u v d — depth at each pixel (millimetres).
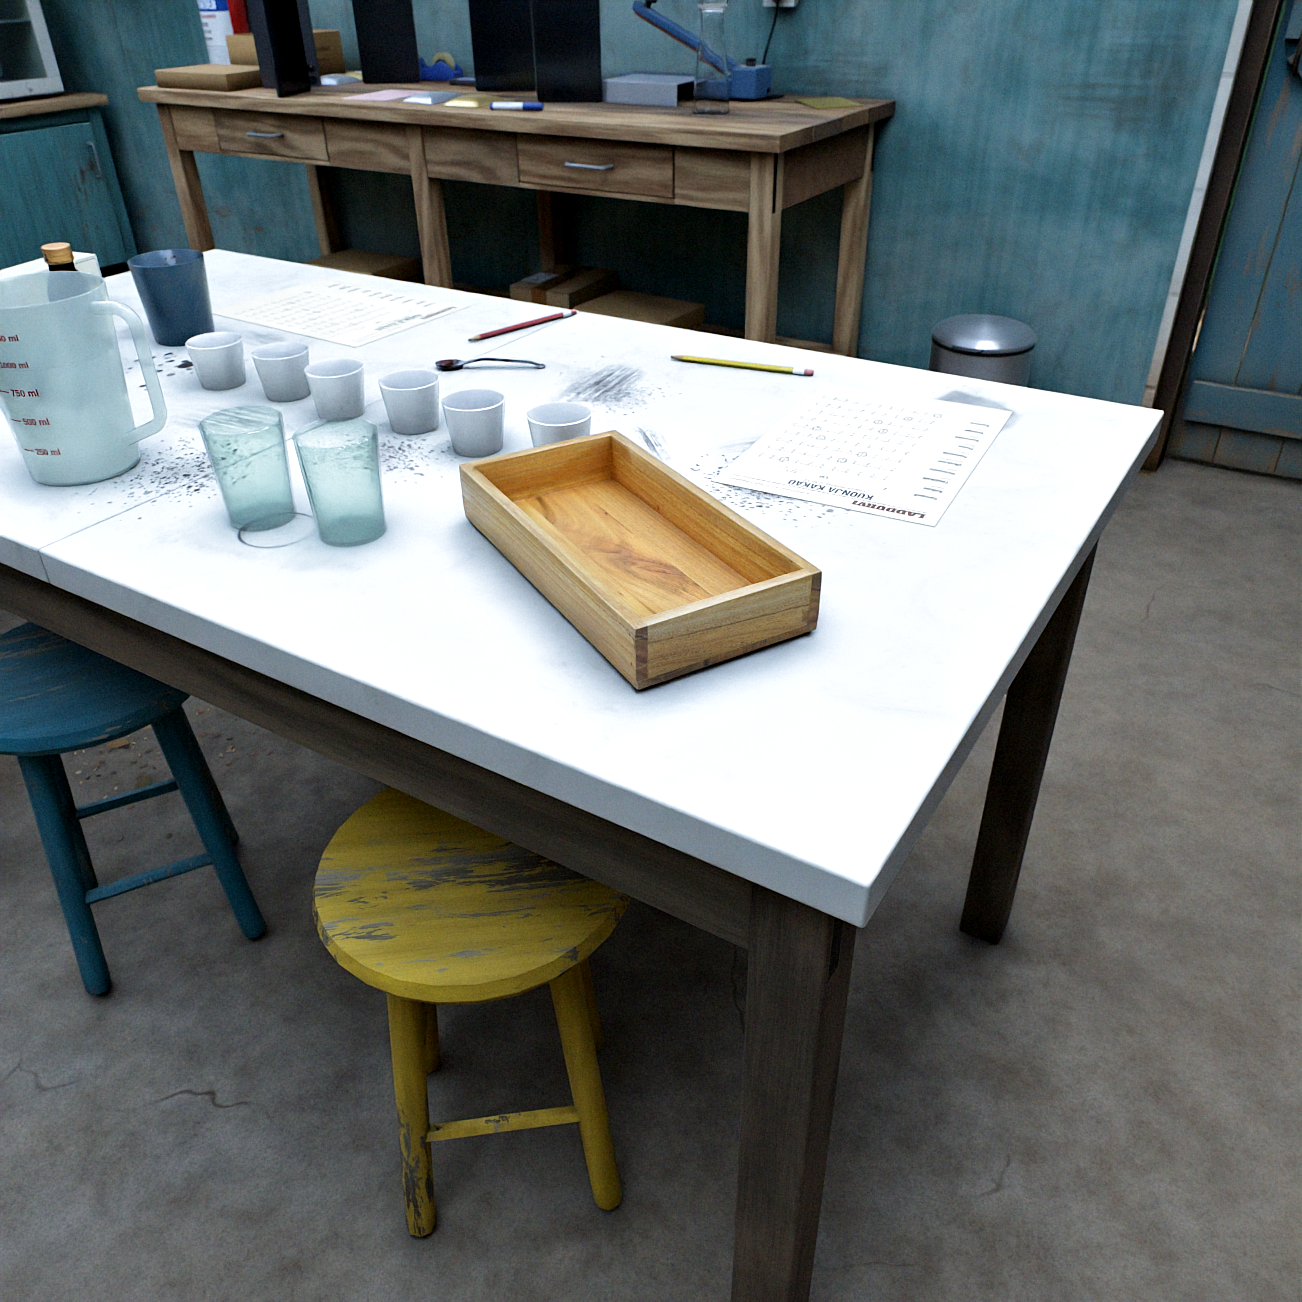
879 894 602
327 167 3734
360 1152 1264
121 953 1520
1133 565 2402
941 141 2675
